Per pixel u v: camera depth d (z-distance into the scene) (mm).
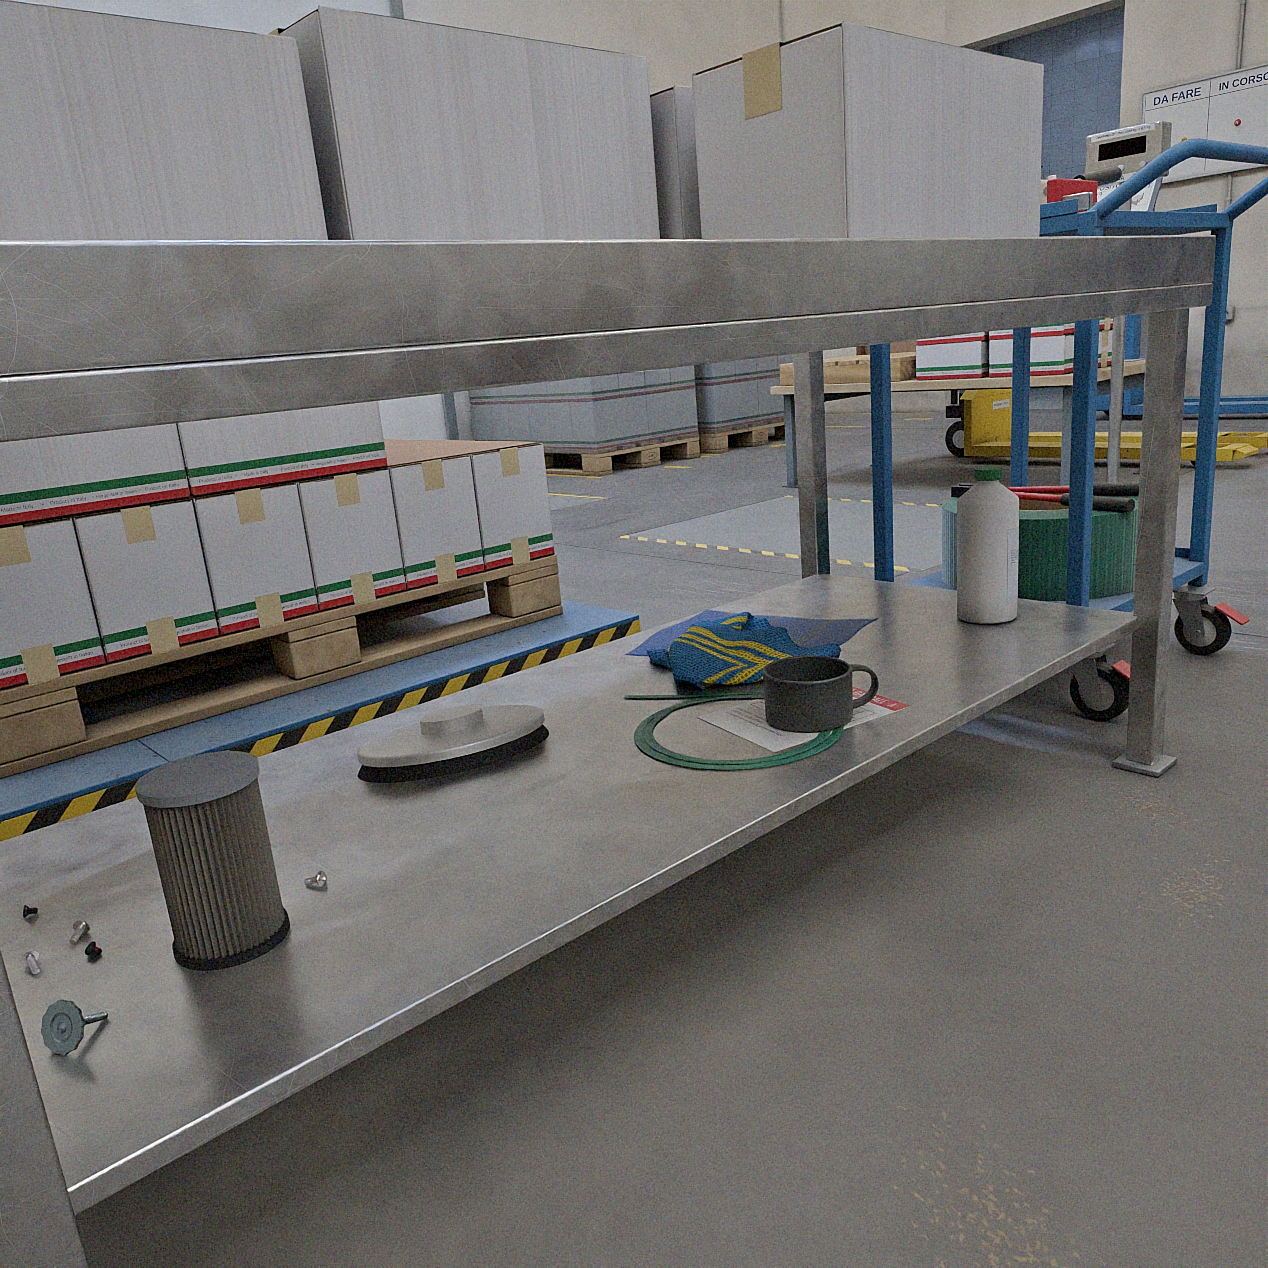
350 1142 966
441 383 643
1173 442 1443
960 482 4425
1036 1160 877
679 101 1161
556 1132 955
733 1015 1096
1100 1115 920
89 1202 623
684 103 1166
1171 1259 778
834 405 8436
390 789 1146
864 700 1239
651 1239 833
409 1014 758
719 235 1132
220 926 825
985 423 4981
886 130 1035
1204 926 1180
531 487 2359
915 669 1385
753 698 1330
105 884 986
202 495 1884
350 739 1312
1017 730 1771
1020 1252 794
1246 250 6043
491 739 1190
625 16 6968
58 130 773
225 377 556
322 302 585
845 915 1263
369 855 996
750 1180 882
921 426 6831
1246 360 6178
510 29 6407
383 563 2138
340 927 873
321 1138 975
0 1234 564
